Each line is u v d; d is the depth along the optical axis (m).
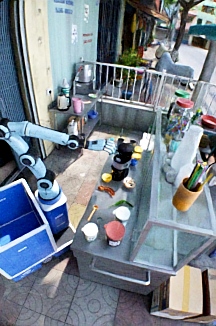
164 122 3.458
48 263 1.614
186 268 1.261
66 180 2.451
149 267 0.925
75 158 2.829
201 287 1.157
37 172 1.221
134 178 1.437
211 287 1.123
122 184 1.372
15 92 1.999
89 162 2.790
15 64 1.861
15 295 1.356
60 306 1.352
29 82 1.958
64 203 1.455
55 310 1.323
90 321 1.293
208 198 0.767
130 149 1.272
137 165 1.566
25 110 2.275
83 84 2.902
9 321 1.179
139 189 1.351
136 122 3.597
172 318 1.338
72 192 2.303
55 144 2.969
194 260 1.771
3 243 1.507
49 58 2.162
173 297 1.101
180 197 0.634
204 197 0.766
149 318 1.345
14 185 1.470
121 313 1.362
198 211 0.825
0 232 1.581
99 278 1.315
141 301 1.448
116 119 3.655
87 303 1.397
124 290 1.508
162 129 3.389
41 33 1.848
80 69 2.598
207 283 1.161
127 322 1.312
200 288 1.152
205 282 1.190
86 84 2.905
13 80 1.909
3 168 2.491
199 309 1.044
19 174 2.439
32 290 1.414
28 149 1.132
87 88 2.934
